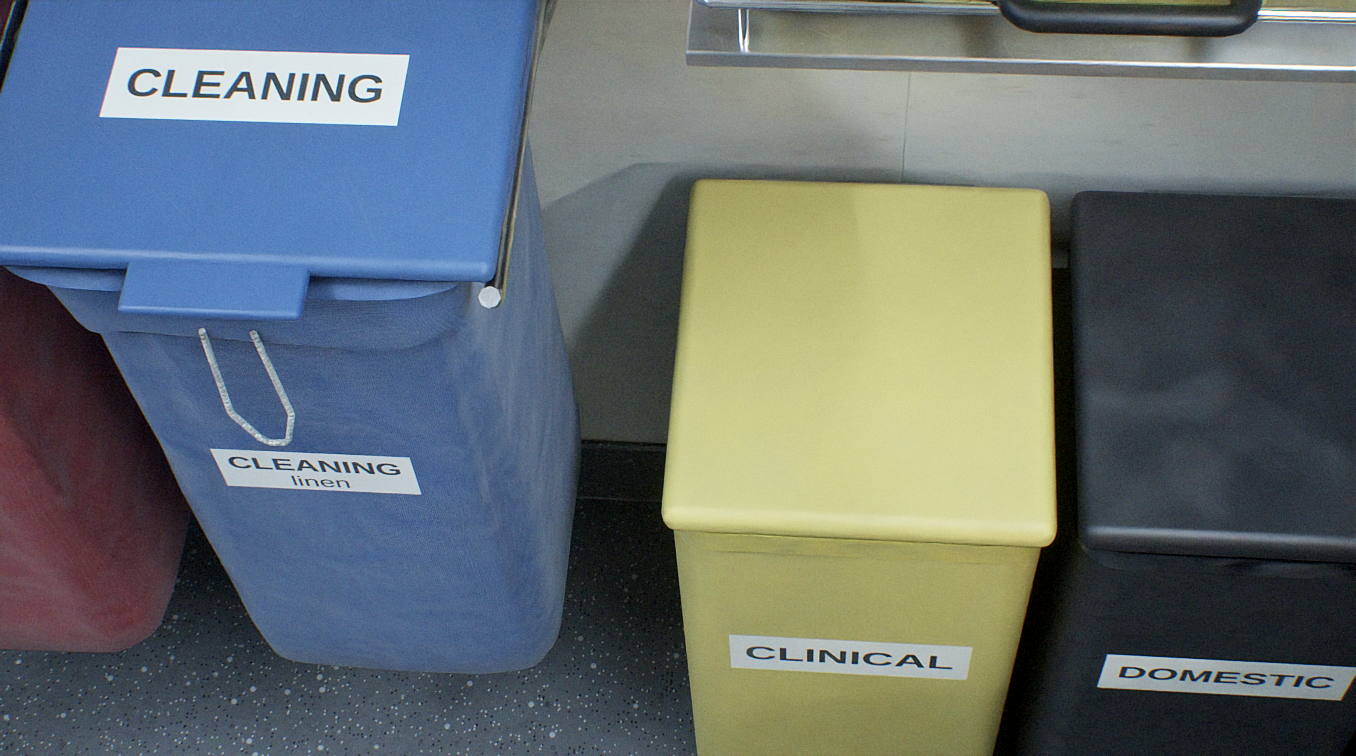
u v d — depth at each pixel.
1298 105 1.426
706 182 1.473
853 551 1.358
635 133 1.515
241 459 1.330
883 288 1.416
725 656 1.528
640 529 1.977
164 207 1.123
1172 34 0.974
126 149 1.146
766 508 1.334
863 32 1.045
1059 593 1.454
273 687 1.915
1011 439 1.349
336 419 1.291
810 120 1.485
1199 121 1.449
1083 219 1.437
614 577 1.952
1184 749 1.608
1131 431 1.347
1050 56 1.030
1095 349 1.381
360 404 1.274
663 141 1.520
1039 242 1.429
